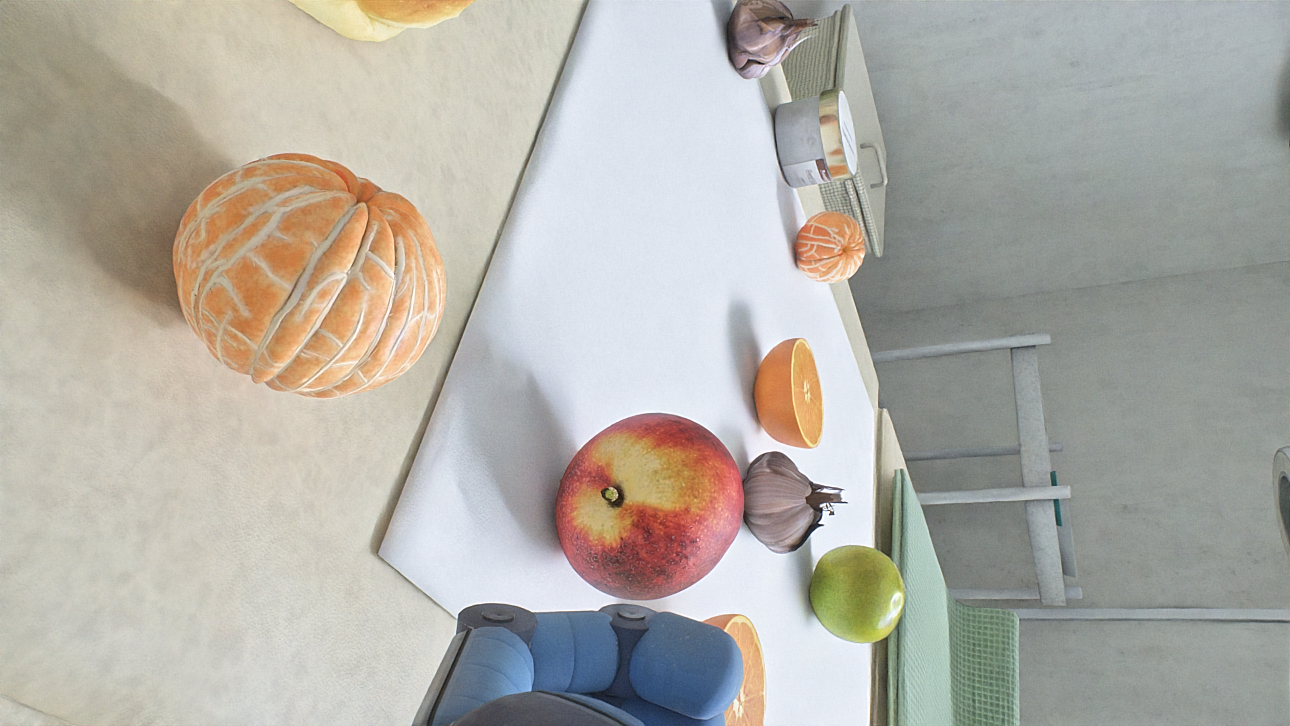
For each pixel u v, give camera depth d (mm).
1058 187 2181
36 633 168
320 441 234
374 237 185
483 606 150
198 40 213
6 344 167
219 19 219
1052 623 1869
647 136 460
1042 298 2425
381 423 256
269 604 214
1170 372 2141
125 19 196
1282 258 2220
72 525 174
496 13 339
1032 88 2002
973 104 2057
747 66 607
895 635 876
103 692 180
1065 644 1833
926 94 2059
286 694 216
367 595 244
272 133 230
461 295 297
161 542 191
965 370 2365
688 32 537
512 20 349
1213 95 1941
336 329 180
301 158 195
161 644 189
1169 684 1717
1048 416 2186
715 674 144
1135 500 1972
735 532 319
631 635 149
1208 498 1916
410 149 281
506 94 339
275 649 215
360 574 242
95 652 177
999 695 1099
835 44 1776
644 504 299
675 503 298
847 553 629
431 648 266
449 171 299
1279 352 2072
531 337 332
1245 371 2072
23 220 172
